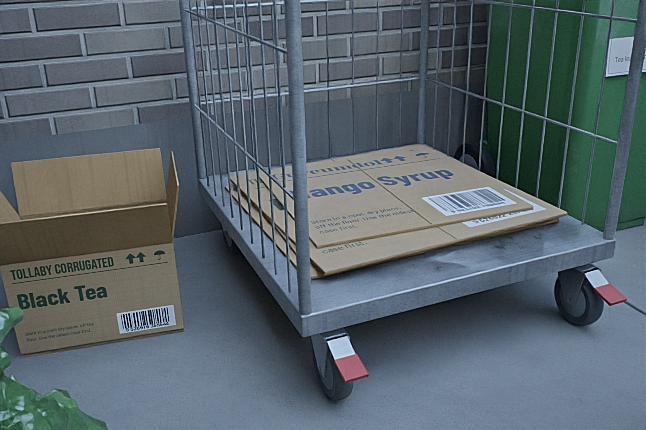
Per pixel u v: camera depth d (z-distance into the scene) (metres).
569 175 1.742
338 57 1.939
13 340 1.457
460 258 1.333
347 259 1.282
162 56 1.740
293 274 1.288
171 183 1.486
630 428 1.156
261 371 1.332
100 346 1.428
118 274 1.381
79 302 1.381
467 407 1.217
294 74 0.983
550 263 1.344
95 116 1.727
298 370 1.332
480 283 1.286
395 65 2.023
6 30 1.576
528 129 1.830
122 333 1.434
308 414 1.210
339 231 1.382
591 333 1.429
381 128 2.083
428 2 1.888
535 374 1.302
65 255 1.333
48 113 1.679
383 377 1.305
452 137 2.204
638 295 1.571
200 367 1.350
